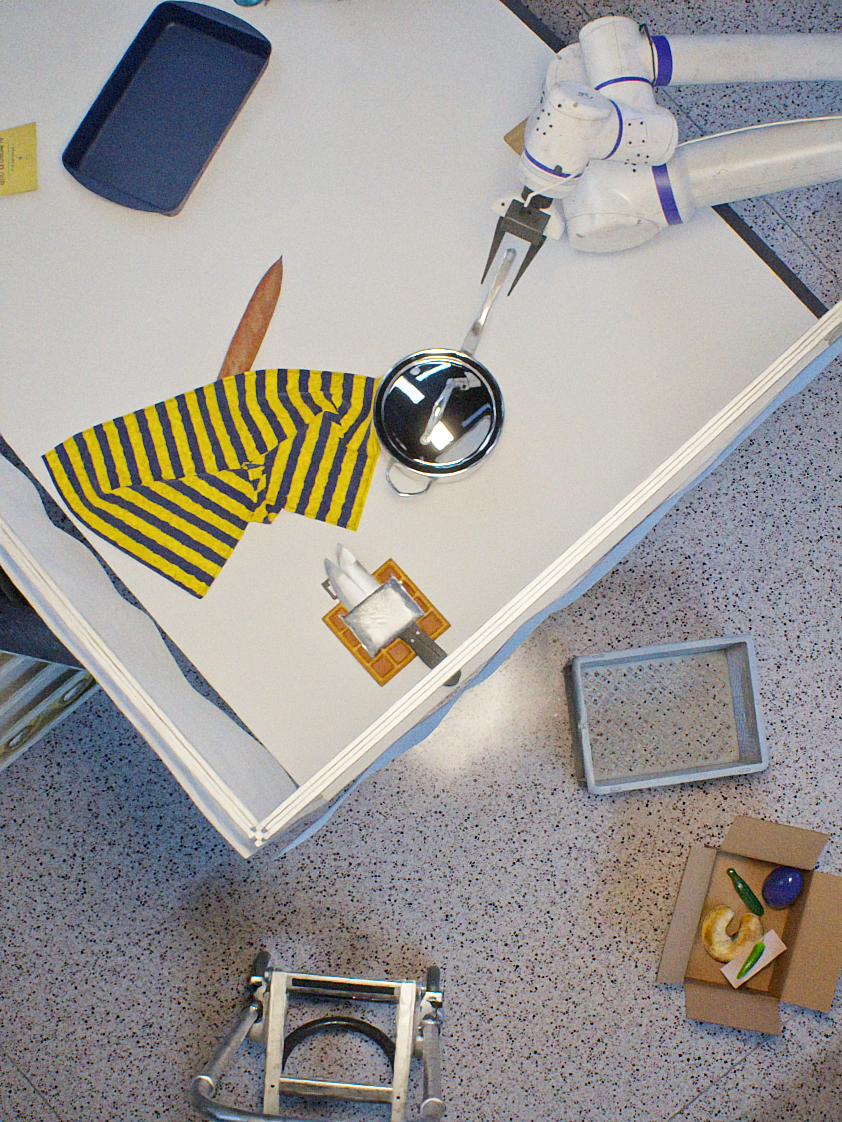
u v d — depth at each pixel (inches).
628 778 129.19
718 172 95.28
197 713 88.43
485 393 102.89
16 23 110.63
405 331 107.23
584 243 99.51
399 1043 118.11
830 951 122.47
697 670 132.42
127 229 108.25
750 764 123.24
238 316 107.36
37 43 110.37
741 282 107.80
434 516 105.50
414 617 102.73
